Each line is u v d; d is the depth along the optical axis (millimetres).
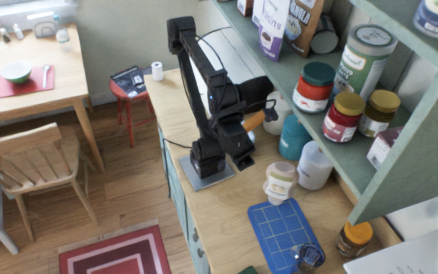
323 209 1146
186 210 1631
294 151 1243
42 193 2253
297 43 999
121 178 2334
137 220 2124
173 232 2071
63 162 1674
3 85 1814
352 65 788
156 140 2563
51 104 1828
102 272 1907
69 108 2754
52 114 2741
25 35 2146
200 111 1130
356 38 760
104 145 2529
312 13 919
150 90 1548
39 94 1776
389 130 712
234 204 1158
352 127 741
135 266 1929
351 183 722
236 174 1240
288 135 1204
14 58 1984
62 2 2180
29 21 2042
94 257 1963
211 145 1086
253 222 1111
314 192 1190
